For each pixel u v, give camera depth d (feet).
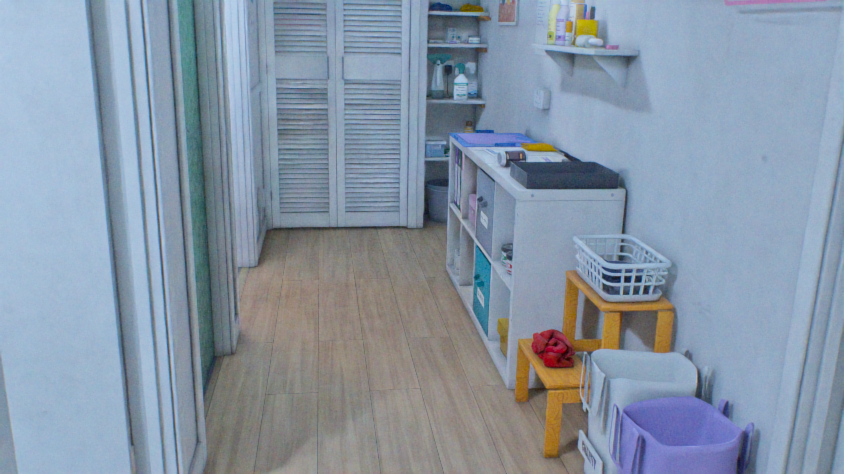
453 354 10.280
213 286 9.794
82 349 5.827
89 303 5.740
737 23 6.477
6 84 5.226
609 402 6.865
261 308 11.798
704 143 7.069
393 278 13.330
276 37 15.291
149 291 5.918
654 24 8.086
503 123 14.888
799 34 5.640
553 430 7.753
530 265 8.896
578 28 9.463
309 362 9.946
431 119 17.488
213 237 9.619
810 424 5.735
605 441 6.973
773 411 6.045
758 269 6.222
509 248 9.807
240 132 13.084
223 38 9.655
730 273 6.652
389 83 15.801
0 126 5.292
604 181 8.785
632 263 8.139
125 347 6.026
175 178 6.542
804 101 5.595
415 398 9.041
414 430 8.323
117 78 5.433
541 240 8.827
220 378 9.447
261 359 10.006
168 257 5.938
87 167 5.470
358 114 16.822
